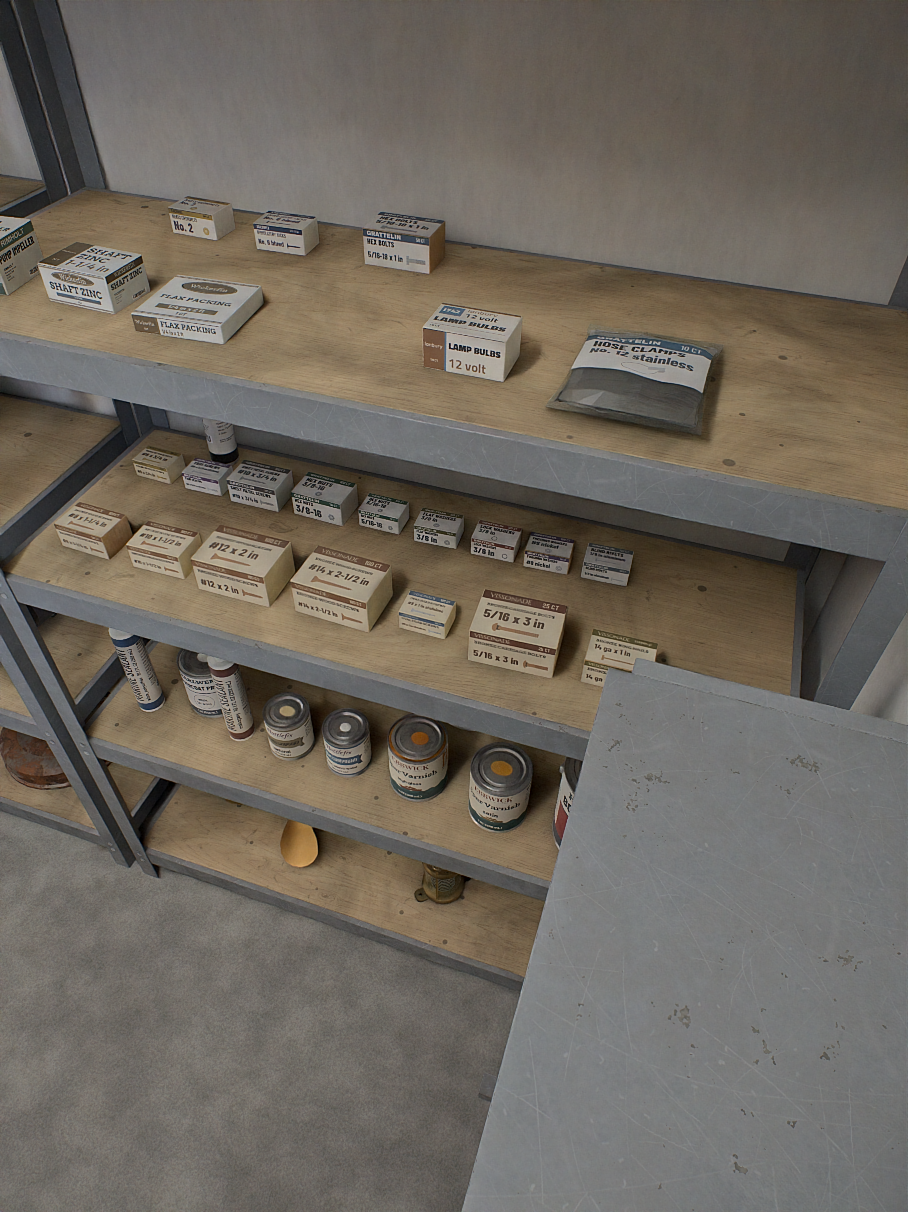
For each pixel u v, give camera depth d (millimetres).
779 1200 429
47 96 1159
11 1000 1745
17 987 1764
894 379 881
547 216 1082
